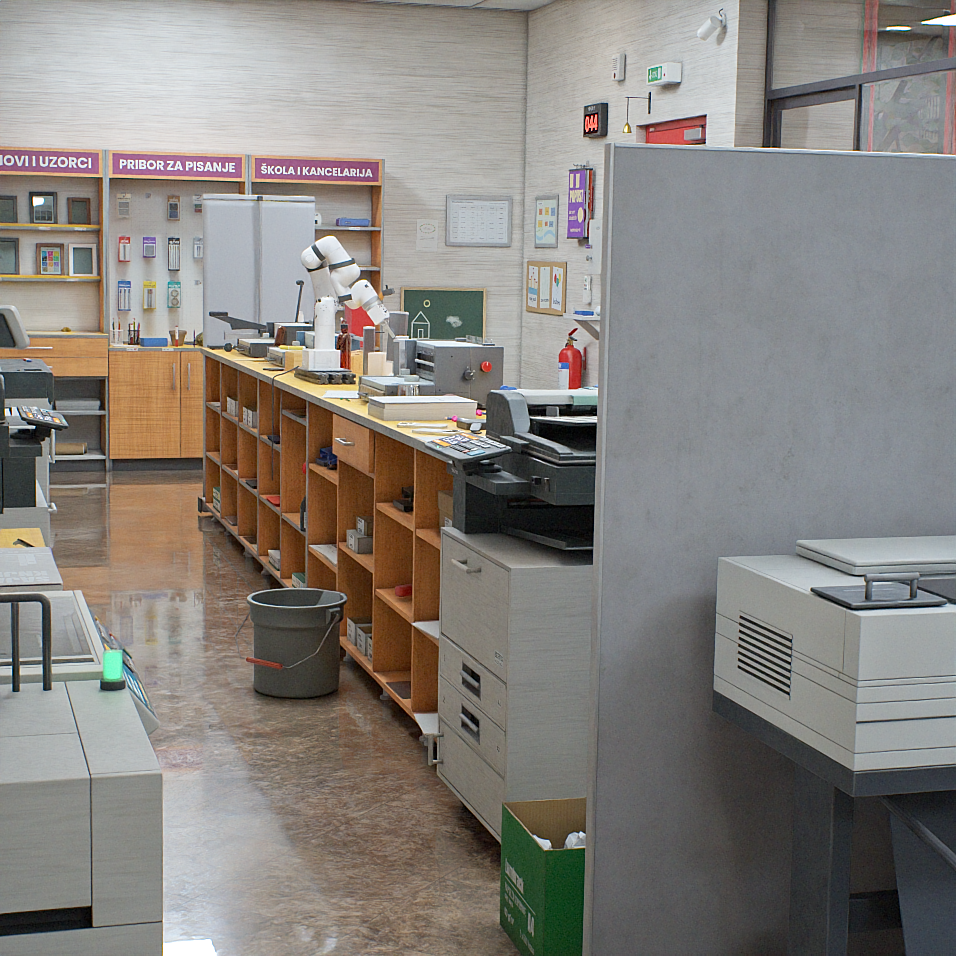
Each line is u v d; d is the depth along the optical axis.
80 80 11.302
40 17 11.186
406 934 3.764
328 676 5.744
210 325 9.462
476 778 4.305
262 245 9.497
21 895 1.989
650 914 3.321
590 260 10.777
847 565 3.017
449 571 4.505
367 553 5.959
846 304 3.277
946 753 2.745
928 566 3.029
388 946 3.698
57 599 2.951
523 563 4.070
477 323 12.231
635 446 3.194
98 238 11.443
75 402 11.224
